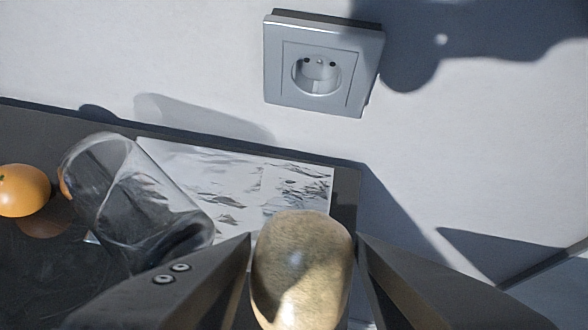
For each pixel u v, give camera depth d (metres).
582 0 0.218
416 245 0.534
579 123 0.293
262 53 0.300
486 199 0.404
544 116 0.294
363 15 0.254
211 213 0.346
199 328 0.108
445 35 0.254
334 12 0.257
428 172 0.386
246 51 0.302
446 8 0.239
